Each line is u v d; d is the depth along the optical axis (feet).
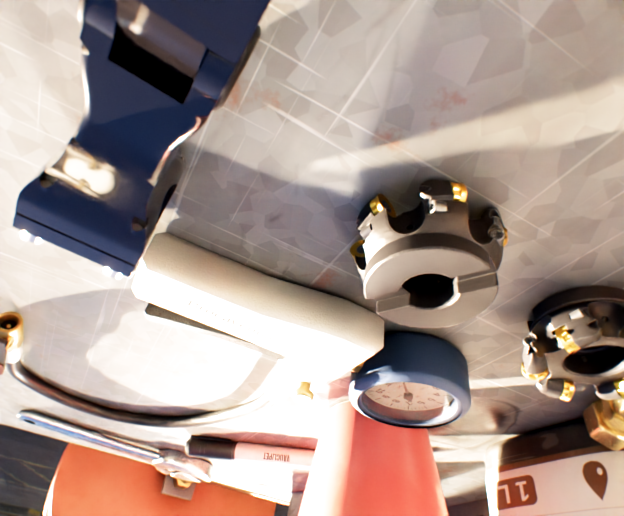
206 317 0.711
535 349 0.670
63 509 1.882
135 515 1.986
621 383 0.690
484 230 0.551
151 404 1.244
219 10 0.307
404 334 0.799
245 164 0.575
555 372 0.702
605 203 0.552
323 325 0.697
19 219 0.465
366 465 0.909
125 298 0.850
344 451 0.950
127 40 0.365
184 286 0.657
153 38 0.345
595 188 0.538
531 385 0.909
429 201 0.532
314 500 0.911
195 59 0.349
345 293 0.754
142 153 0.438
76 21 0.463
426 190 0.548
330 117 0.510
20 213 0.458
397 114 0.497
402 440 0.963
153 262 0.647
